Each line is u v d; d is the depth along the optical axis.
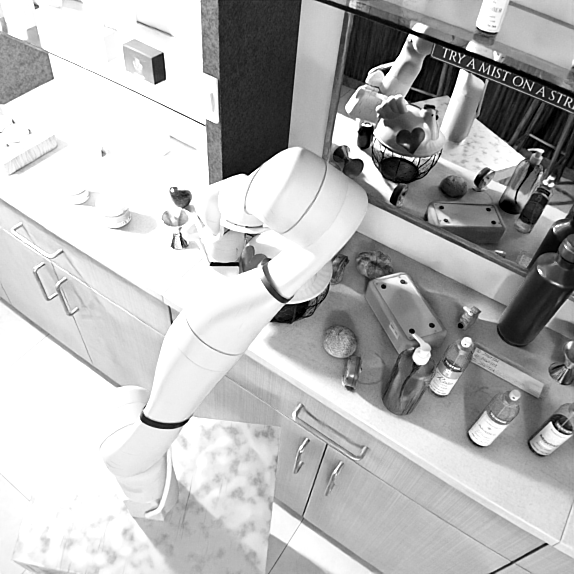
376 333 1.098
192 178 1.371
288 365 1.026
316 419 1.102
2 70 1.448
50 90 1.583
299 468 1.284
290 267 0.566
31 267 1.543
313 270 0.551
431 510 1.066
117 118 1.514
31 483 1.639
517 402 0.842
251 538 0.904
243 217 0.664
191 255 1.193
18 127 1.400
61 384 1.878
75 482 0.935
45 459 0.956
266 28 0.937
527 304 1.013
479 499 0.905
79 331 1.676
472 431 0.937
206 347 0.587
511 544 0.972
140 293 1.208
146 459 0.683
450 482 0.924
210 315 0.579
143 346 1.422
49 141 1.367
